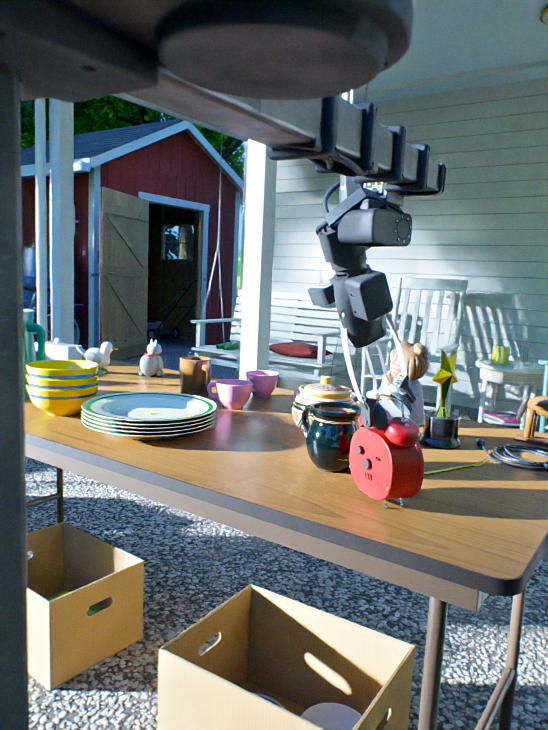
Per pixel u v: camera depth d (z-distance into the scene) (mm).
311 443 978
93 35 256
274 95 314
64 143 3855
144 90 335
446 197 4542
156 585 2028
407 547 715
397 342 810
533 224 4211
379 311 727
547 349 4235
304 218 5269
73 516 2564
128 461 992
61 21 242
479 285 4462
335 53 252
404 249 4770
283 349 4519
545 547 765
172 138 7708
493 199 4349
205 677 1185
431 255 4650
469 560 688
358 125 499
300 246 5319
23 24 229
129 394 1289
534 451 1153
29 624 1528
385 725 1186
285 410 1431
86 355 1813
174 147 7755
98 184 6830
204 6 229
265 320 3105
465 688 1577
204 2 229
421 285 4455
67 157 3885
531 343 4292
